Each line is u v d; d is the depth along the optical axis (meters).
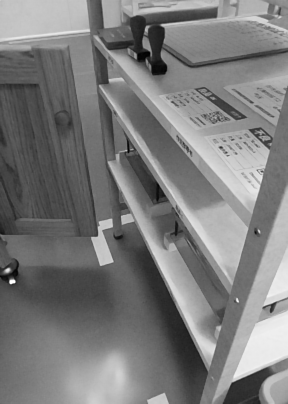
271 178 0.231
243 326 0.347
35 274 0.953
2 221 0.866
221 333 0.390
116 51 0.575
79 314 0.858
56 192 0.805
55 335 0.816
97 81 0.717
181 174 0.474
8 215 0.850
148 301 0.884
